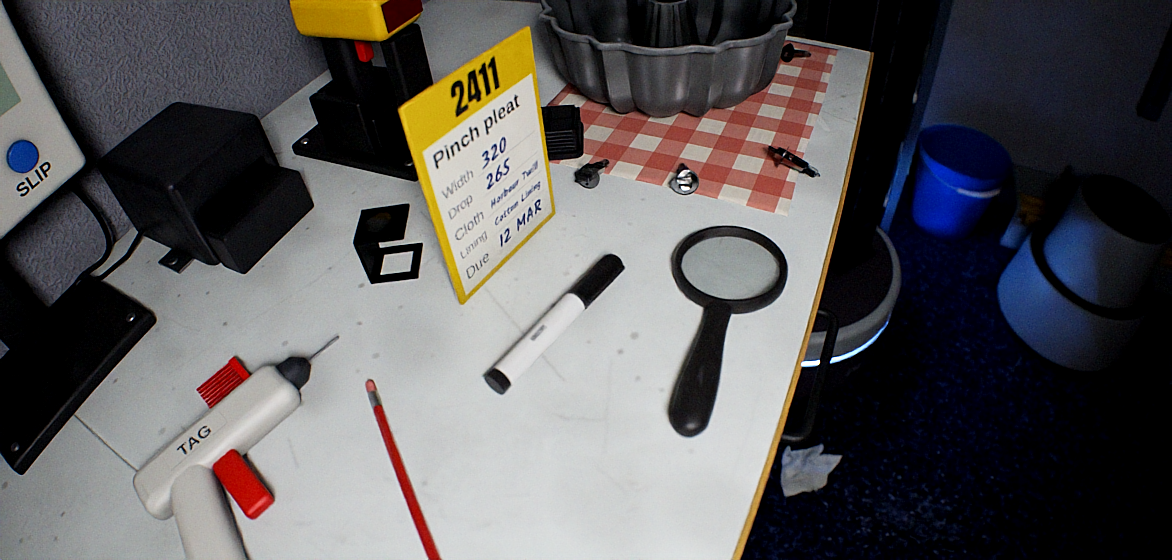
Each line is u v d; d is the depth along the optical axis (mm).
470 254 448
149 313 463
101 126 522
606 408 395
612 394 402
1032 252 1380
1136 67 1336
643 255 489
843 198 524
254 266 513
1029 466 1196
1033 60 1489
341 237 530
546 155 483
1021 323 1408
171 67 579
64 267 519
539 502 353
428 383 417
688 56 532
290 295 484
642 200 535
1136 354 1358
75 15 457
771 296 435
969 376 1381
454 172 400
